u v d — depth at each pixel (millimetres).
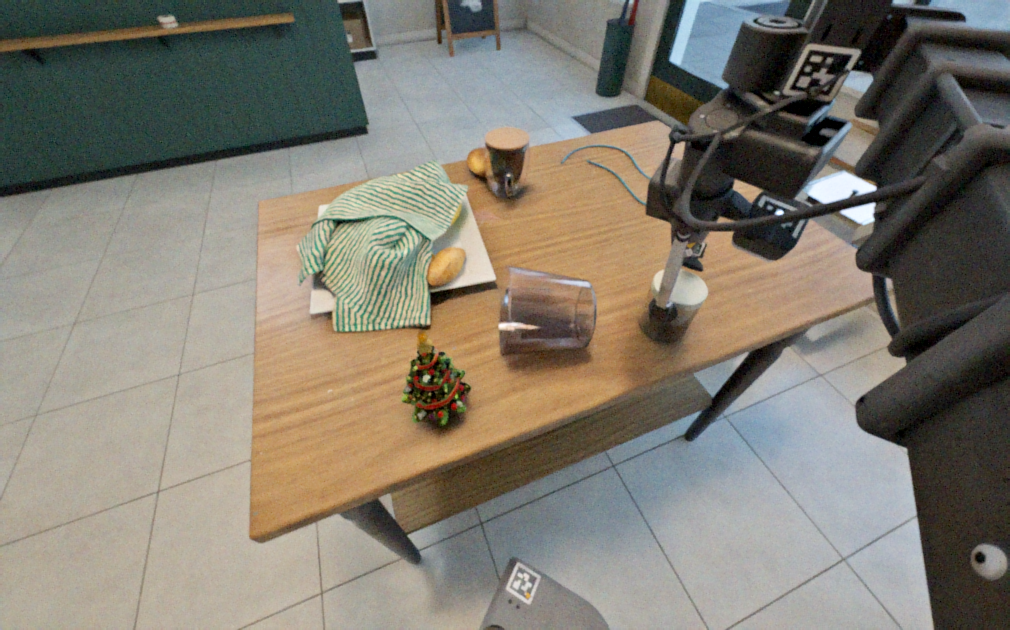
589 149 984
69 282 1767
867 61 268
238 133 2398
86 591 1011
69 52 1901
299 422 508
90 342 1542
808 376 1413
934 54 189
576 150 975
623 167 925
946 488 85
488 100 3087
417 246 614
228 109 2294
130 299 1694
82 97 2030
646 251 725
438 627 957
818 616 964
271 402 527
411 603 988
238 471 1208
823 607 976
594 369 557
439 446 485
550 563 1042
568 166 930
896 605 977
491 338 595
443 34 4157
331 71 2349
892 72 214
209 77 2160
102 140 2183
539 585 880
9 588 1016
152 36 1966
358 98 2505
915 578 1014
